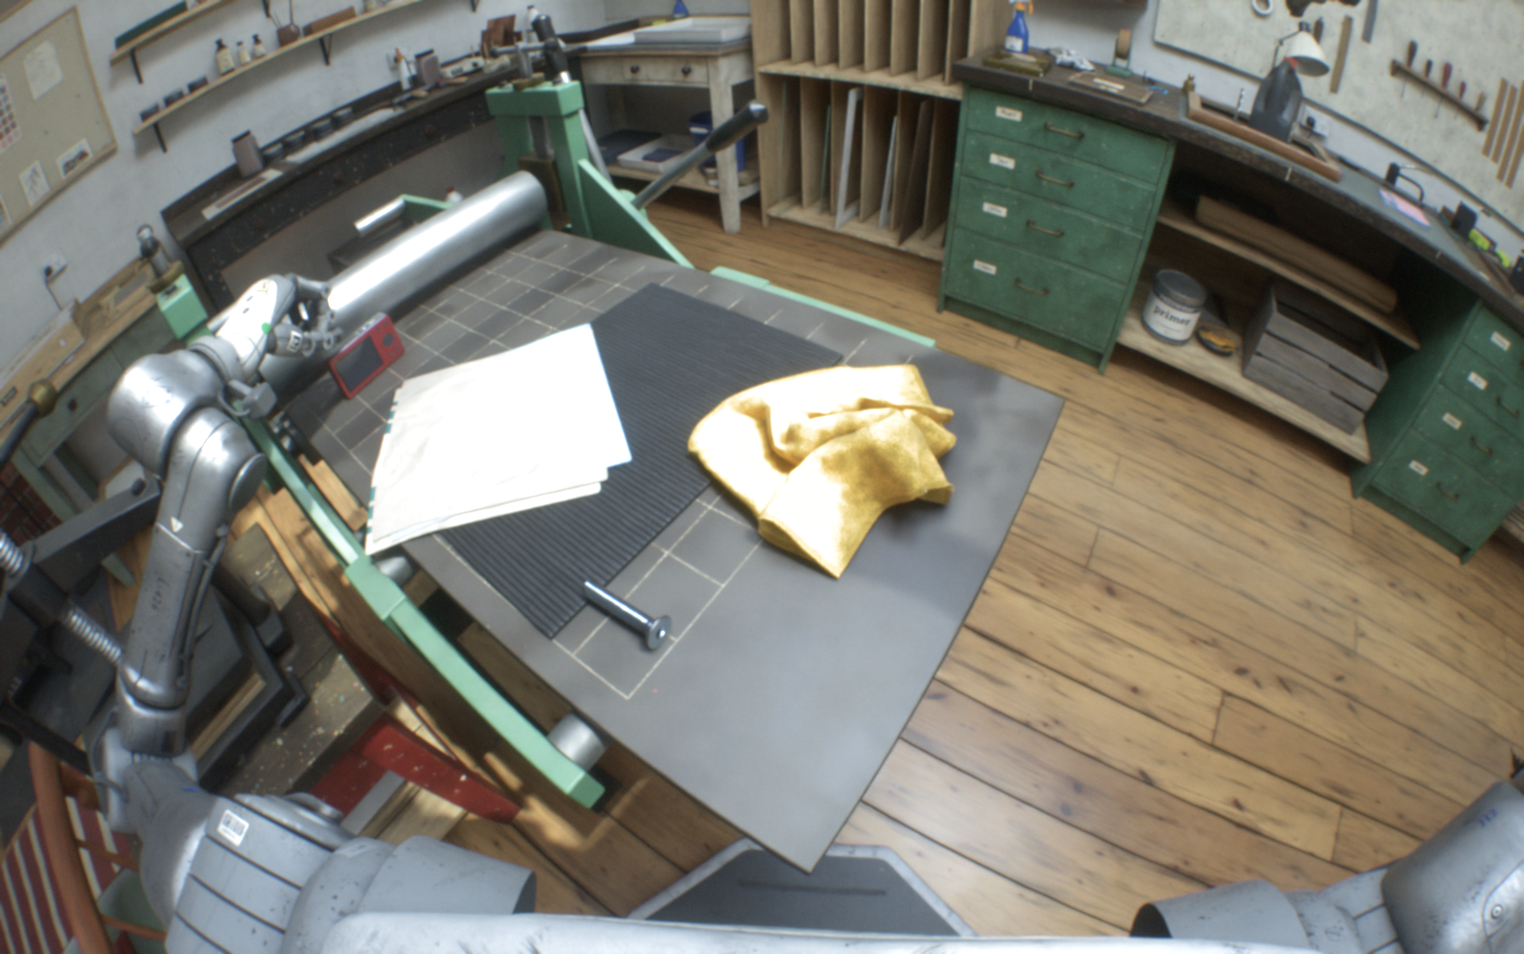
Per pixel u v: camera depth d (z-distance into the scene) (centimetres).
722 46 196.2
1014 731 111.7
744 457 47.1
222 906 12.9
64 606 36.3
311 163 149.9
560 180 77.3
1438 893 8.5
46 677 109.4
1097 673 117.9
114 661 43.1
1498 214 89.7
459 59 205.3
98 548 39.3
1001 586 135.4
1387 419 128.0
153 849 15.5
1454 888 7.9
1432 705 89.8
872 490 43.8
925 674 35.8
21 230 91.0
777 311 63.0
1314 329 155.8
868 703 34.8
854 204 257.4
